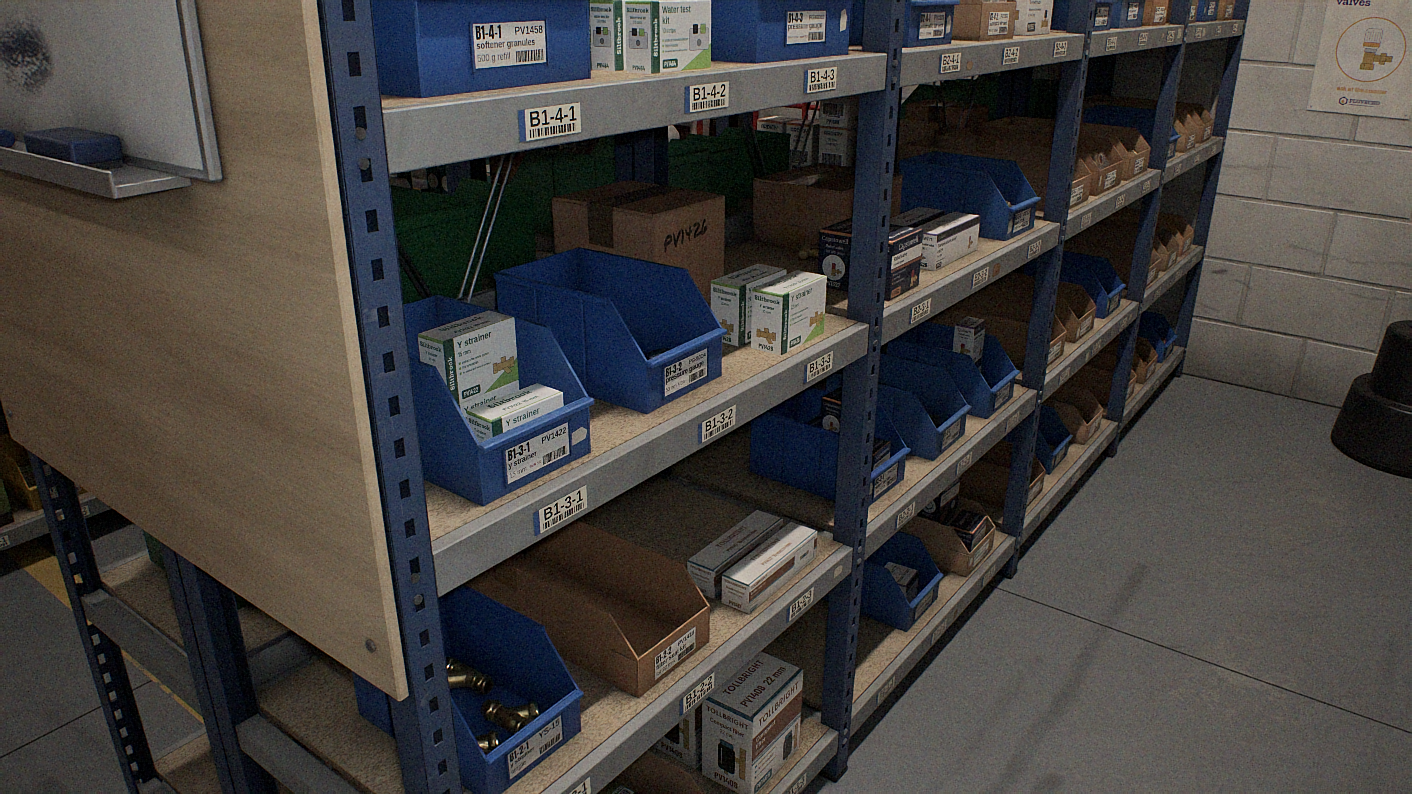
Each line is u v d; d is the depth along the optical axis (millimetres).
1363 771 1815
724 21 1145
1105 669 2108
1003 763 1853
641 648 1364
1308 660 2127
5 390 1338
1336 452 3086
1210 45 3305
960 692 2042
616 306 1342
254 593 1014
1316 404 3442
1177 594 2366
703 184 1935
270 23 693
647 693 1284
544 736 1160
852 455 1563
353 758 1168
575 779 1144
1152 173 2657
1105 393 3119
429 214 1399
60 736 1886
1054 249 2115
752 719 1549
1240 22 3140
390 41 807
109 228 962
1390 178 3105
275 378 844
